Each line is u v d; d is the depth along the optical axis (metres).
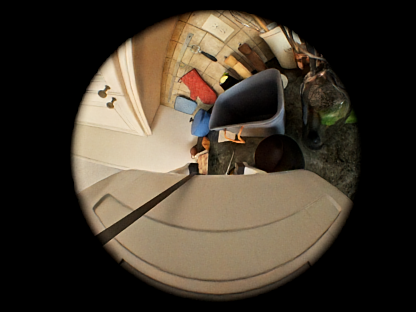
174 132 0.619
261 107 0.192
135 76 0.087
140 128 0.330
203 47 0.164
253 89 0.140
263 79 0.104
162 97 0.467
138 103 0.182
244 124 0.122
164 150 0.560
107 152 0.261
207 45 0.155
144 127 0.366
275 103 0.150
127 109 0.170
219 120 0.245
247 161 0.262
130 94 0.128
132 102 0.162
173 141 0.610
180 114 0.659
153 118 0.508
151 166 0.487
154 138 0.516
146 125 0.352
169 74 0.289
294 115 0.143
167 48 0.134
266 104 0.170
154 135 0.516
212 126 0.234
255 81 0.119
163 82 0.336
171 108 0.607
